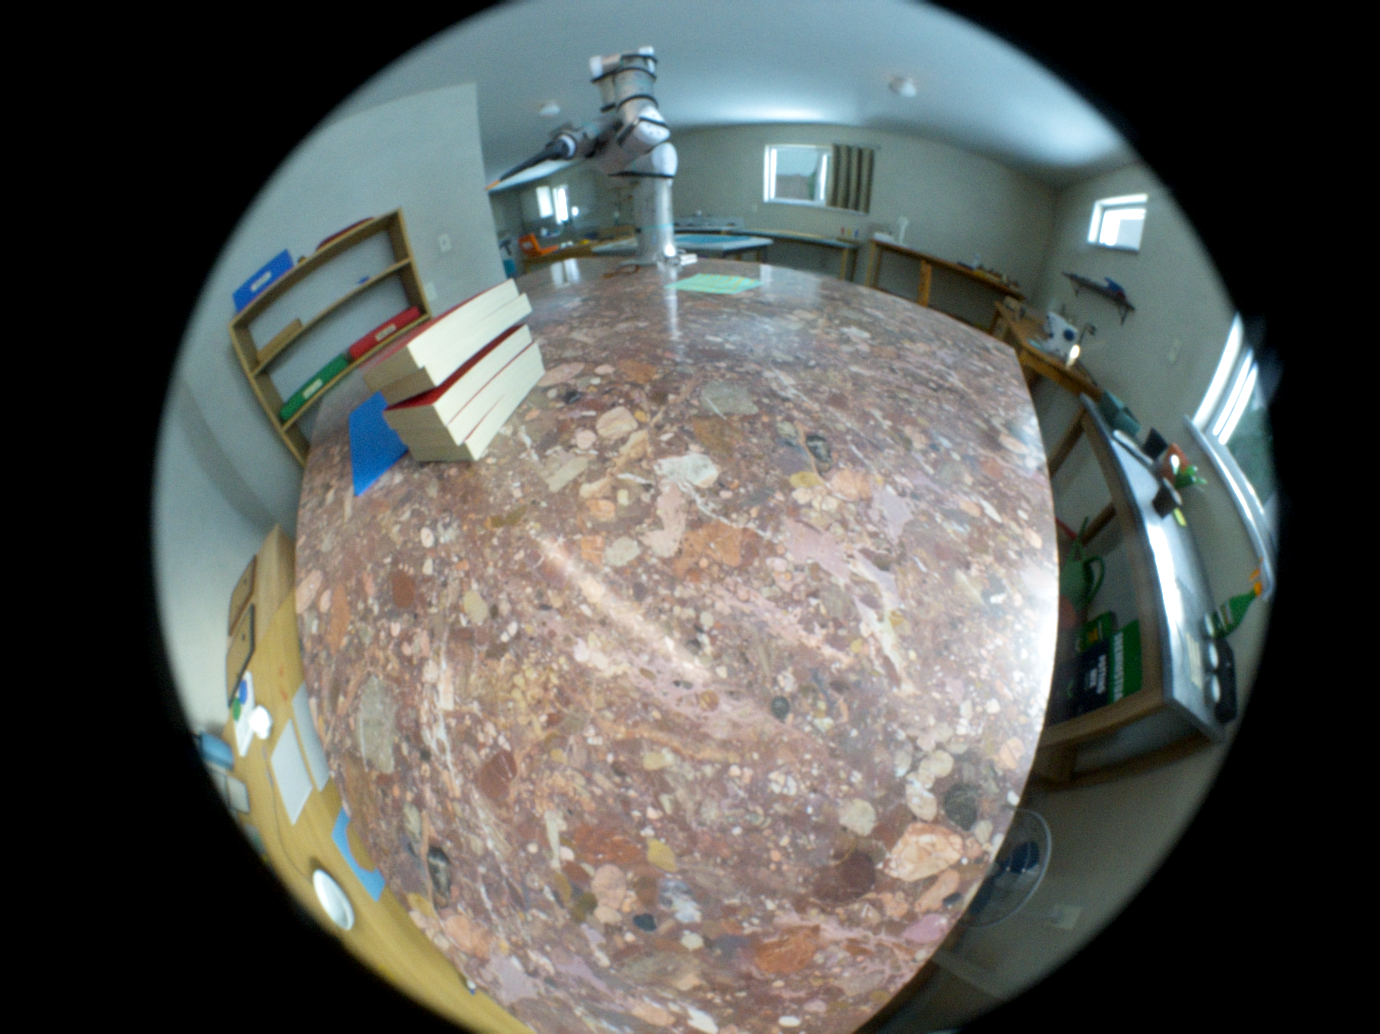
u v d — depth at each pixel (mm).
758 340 448
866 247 3079
